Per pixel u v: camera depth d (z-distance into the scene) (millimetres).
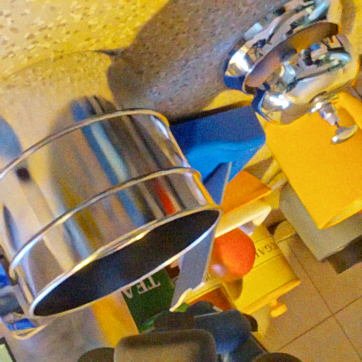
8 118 242
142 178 235
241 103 417
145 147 245
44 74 246
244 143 391
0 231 249
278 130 475
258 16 314
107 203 228
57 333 379
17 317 328
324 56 316
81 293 301
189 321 224
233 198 553
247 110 407
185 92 351
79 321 389
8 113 242
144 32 270
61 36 240
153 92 329
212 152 383
